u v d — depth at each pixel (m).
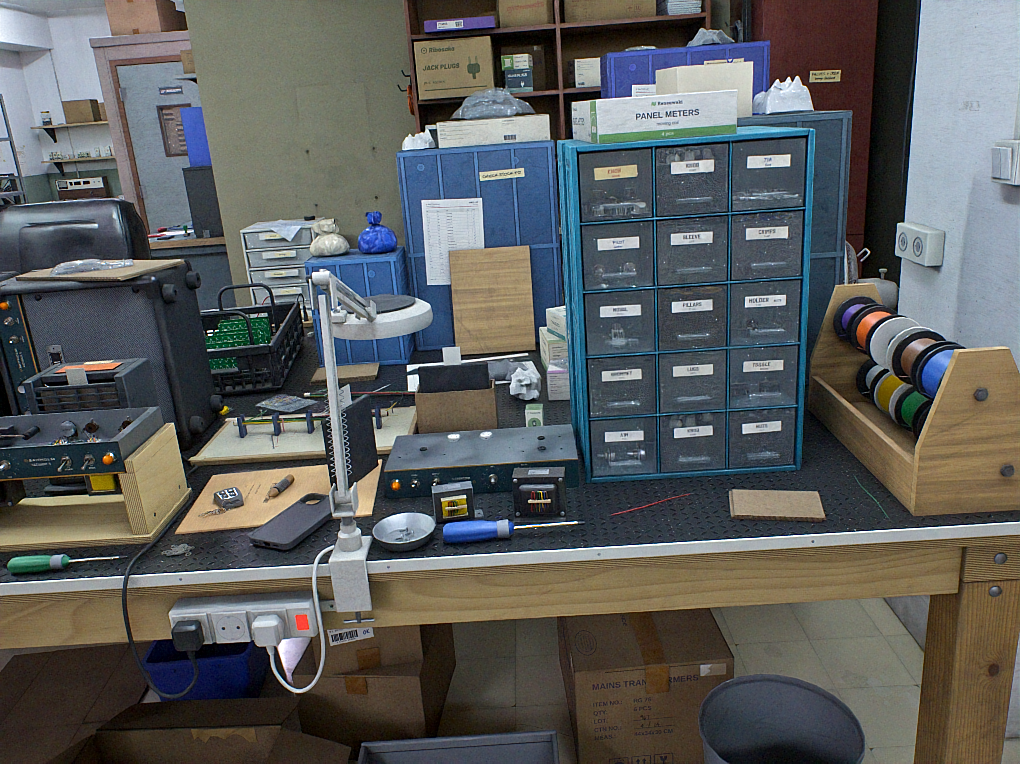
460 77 3.572
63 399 1.384
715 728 1.566
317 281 1.087
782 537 1.117
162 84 6.699
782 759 1.616
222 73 4.041
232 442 1.569
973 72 1.744
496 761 1.692
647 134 1.165
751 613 2.375
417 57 3.551
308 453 1.491
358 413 1.363
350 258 1.948
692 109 1.159
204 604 1.166
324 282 1.088
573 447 1.332
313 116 4.101
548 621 2.408
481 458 1.316
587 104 1.222
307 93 4.068
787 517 1.152
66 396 1.373
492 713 2.056
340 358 2.024
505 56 3.662
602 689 1.741
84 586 1.146
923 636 2.150
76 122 8.311
